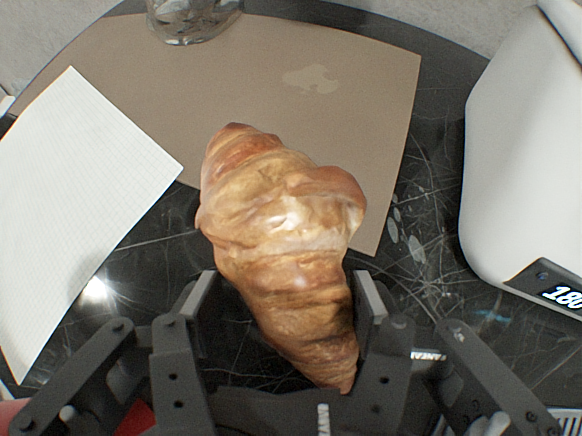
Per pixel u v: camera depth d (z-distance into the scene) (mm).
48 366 115
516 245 101
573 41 57
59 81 221
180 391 51
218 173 118
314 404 56
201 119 185
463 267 149
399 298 143
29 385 106
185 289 113
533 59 86
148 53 225
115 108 191
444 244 155
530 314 136
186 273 146
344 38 229
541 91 80
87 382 52
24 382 106
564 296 101
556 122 75
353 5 278
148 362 78
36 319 126
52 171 172
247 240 103
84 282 139
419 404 119
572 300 100
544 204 87
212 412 52
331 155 173
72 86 213
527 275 104
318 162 171
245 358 130
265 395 60
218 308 120
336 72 206
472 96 168
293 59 212
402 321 83
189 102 192
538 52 81
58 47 507
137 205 160
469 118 168
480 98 151
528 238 94
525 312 136
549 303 115
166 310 138
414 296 143
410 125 190
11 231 150
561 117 72
